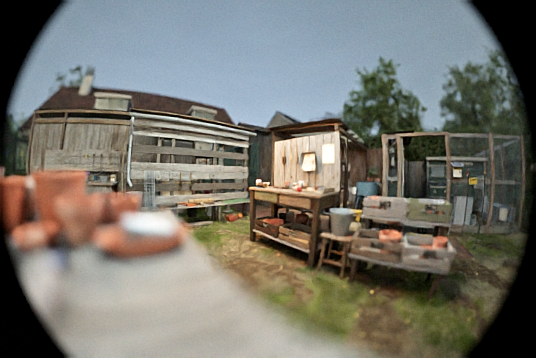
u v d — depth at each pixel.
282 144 2.400
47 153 0.879
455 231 1.358
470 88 4.308
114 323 0.104
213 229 2.525
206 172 2.951
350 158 5.782
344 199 1.971
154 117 1.982
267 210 4.267
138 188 2.055
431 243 0.773
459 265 0.658
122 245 0.305
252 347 0.148
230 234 2.357
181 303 0.222
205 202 2.826
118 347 0.066
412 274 0.931
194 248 0.483
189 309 0.212
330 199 1.638
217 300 0.254
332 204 1.686
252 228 2.144
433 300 0.486
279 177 2.446
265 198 1.953
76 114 1.468
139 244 0.339
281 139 4.913
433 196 2.676
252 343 0.156
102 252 0.290
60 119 1.083
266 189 1.914
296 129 4.313
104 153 1.832
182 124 2.558
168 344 0.118
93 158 1.649
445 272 0.495
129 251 0.322
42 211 0.177
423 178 3.216
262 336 0.172
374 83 8.422
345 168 1.966
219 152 3.136
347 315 0.727
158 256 0.382
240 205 4.862
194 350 0.127
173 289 0.258
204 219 3.096
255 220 2.127
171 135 2.432
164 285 0.262
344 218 1.258
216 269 0.375
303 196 1.542
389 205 1.132
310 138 2.027
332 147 1.793
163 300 0.215
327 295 0.986
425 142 3.722
